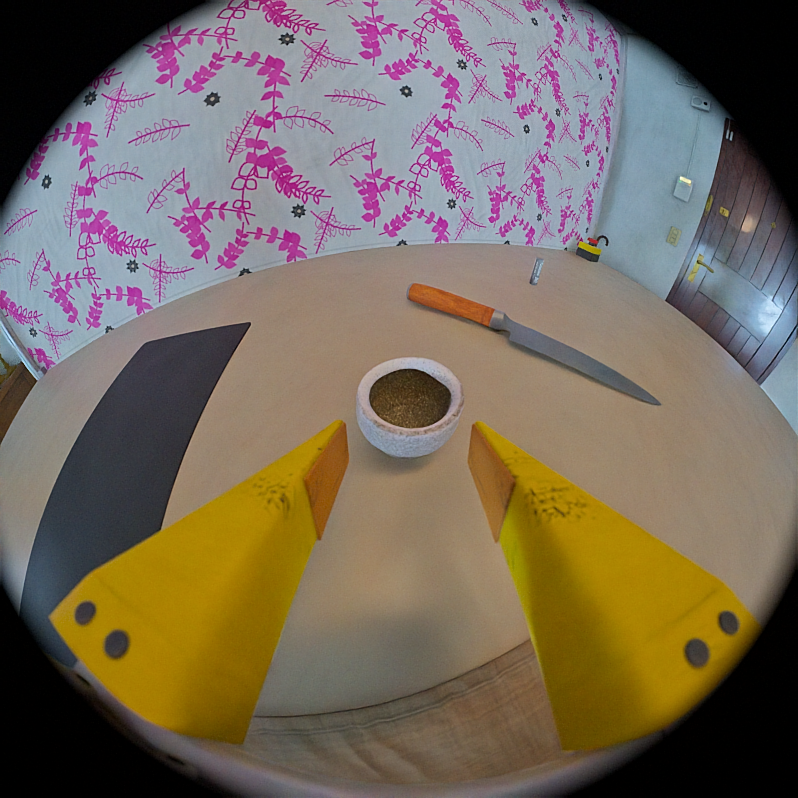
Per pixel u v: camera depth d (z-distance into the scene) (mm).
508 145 377
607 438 157
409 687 64
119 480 116
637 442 153
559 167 446
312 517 61
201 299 333
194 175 228
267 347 228
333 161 318
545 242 640
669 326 349
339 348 226
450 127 323
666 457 139
